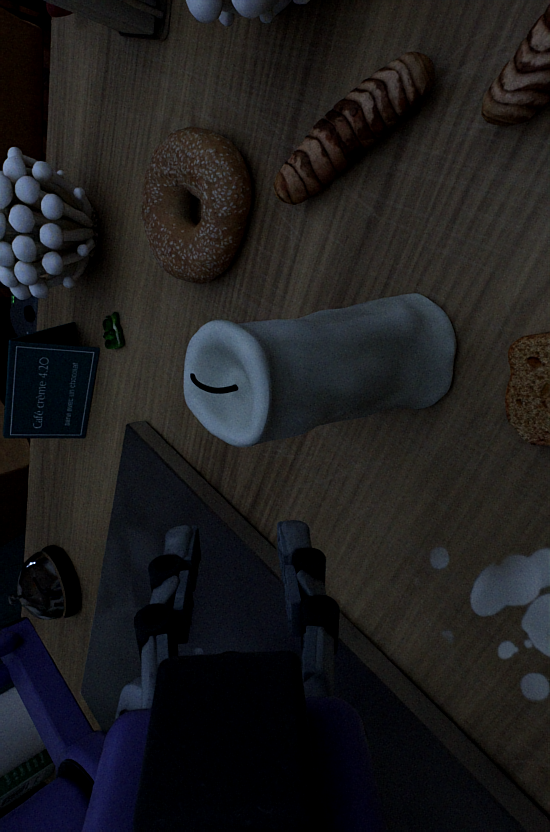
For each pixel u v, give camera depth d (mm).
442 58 215
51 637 685
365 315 212
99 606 513
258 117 287
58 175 401
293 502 324
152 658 159
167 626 170
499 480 231
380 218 247
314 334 182
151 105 348
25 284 385
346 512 295
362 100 219
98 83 385
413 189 233
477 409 232
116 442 466
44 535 634
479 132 210
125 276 408
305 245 281
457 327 231
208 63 305
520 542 229
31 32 1266
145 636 169
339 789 111
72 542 578
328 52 250
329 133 233
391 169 239
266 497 340
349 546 299
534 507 222
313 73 258
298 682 111
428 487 256
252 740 99
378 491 277
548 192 197
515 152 202
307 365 177
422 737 264
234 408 184
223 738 100
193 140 292
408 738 270
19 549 2336
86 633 598
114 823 106
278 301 302
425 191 230
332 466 296
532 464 219
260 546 338
